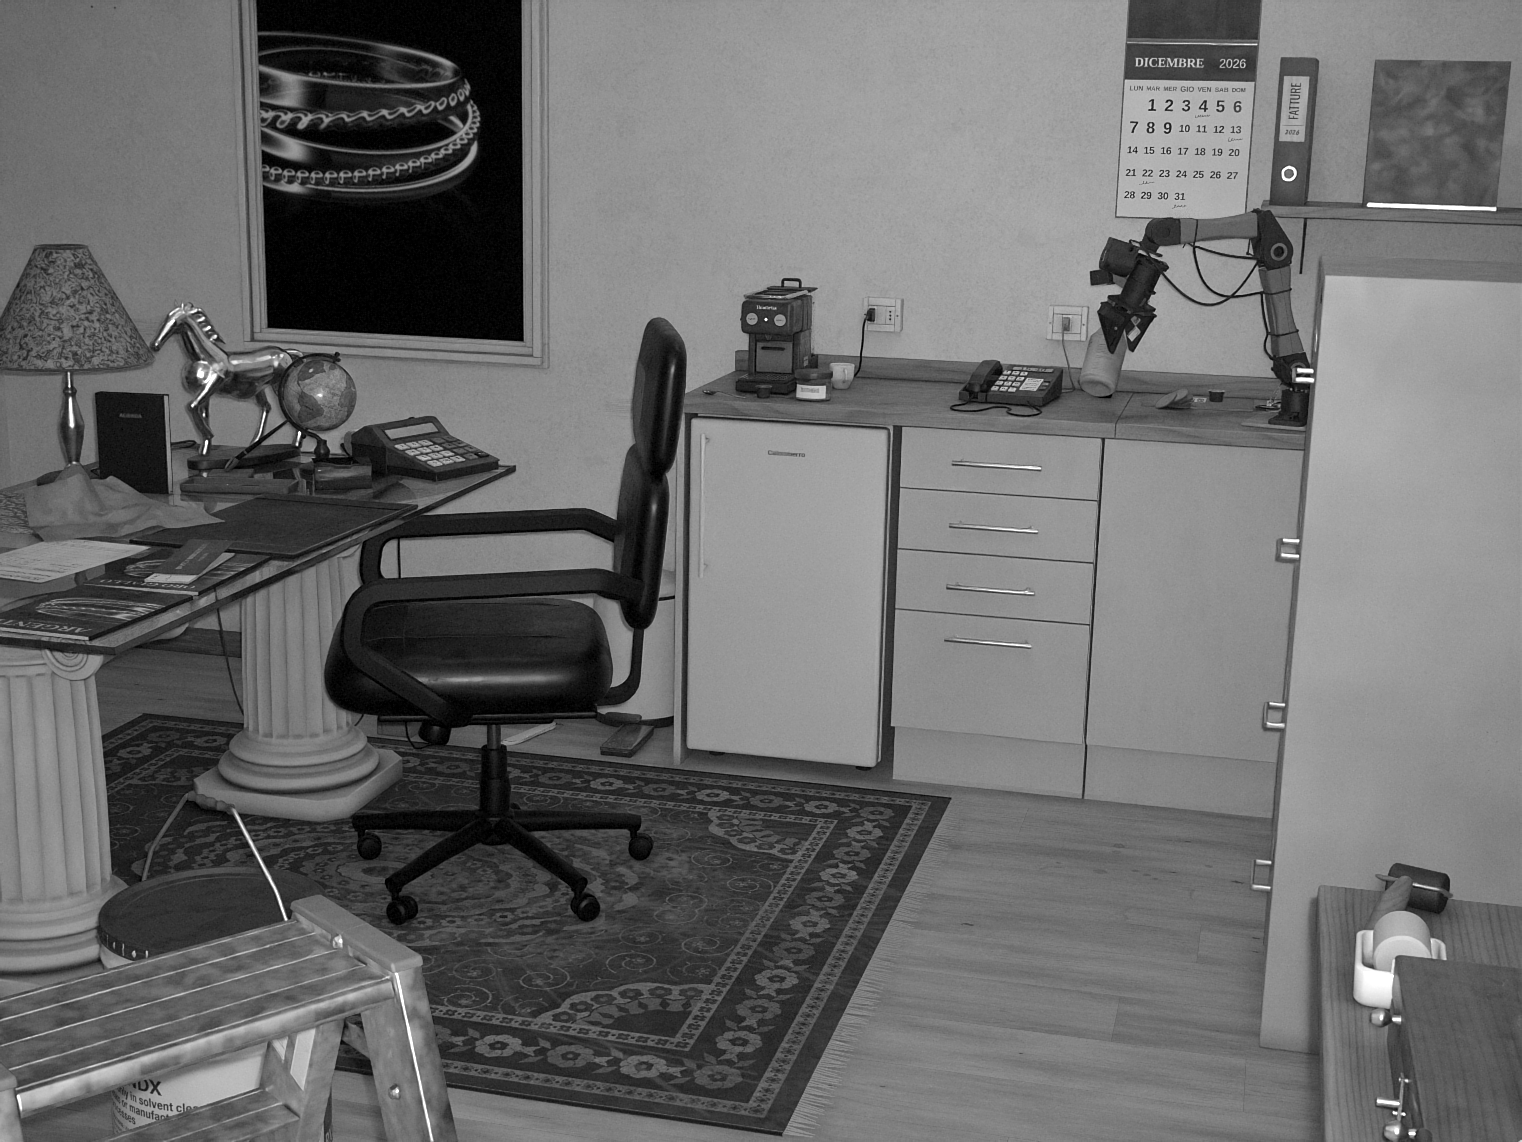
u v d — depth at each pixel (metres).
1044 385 4.710
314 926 2.027
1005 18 4.844
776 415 4.628
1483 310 3.137
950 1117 3.229
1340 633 3.301
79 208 5.578
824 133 5.014
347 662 3.817
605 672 3.893
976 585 4.618
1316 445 3.245
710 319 5.193
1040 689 4.634
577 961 3.767
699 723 4.875
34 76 5.525
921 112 4.943
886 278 5.055
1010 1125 3.208
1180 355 4.915
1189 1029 3.556
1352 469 3.239
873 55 4.942
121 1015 1.835
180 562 3.476
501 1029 3.487
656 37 5.068
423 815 4.180
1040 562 4.568
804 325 4.869
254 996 1.879
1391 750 3.322
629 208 5.183
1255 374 4.880
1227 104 4.754
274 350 4.524
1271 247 4.345
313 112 5.334
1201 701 4.545
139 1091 2.889
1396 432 3.210
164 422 4.118
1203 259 4.852
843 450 4.635
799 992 3.656
